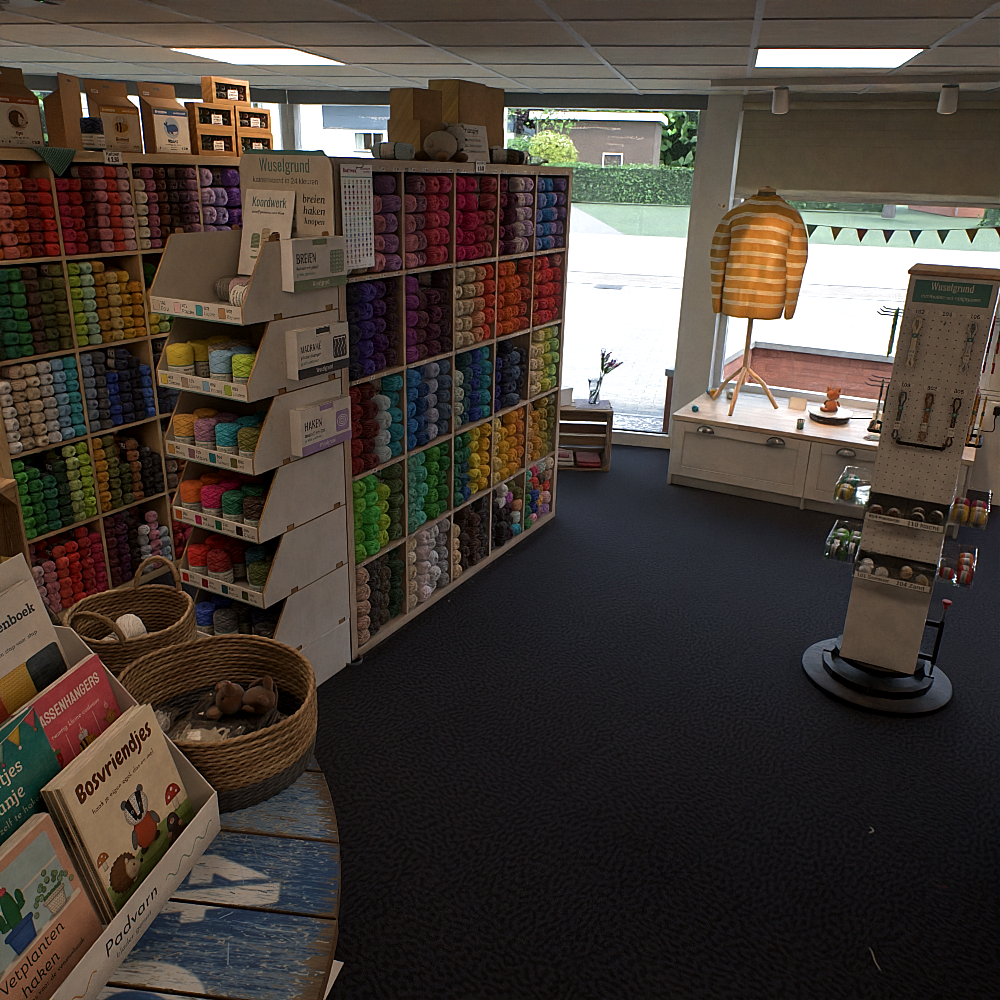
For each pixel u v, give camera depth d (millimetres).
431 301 3419
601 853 2490
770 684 3345
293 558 2973
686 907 2316
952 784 2820
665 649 3569
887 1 2420
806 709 3195
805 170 5224
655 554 4457
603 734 3018
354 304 3061
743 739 3014
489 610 3841
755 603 3977
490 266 3773
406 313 3294
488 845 2507
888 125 4956
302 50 3797
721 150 5431
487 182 3623
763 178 5347
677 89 5094
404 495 3519
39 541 3624
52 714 1275
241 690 1648
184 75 5111
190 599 1928
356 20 3009
